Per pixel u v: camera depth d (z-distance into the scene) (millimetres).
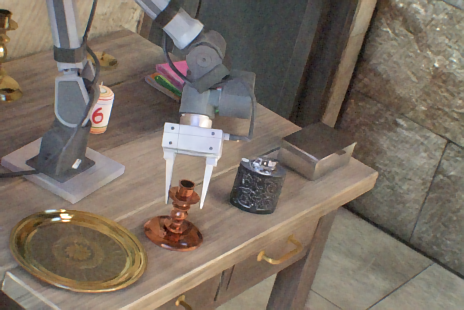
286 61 3793
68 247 1912
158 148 2268
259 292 3482
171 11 1938
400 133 3844
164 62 2601
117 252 1935
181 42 1955
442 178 3796
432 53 3705
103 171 2113
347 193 2331
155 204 2103
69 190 2032
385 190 3931
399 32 3752
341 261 3741
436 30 3677
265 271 2309
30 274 1830
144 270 1899
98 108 2224
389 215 3947
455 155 3749
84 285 1830
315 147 2325
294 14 3730
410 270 3799
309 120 3836
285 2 3737
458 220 3799
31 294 1800
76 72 2006
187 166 2237
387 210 3946
